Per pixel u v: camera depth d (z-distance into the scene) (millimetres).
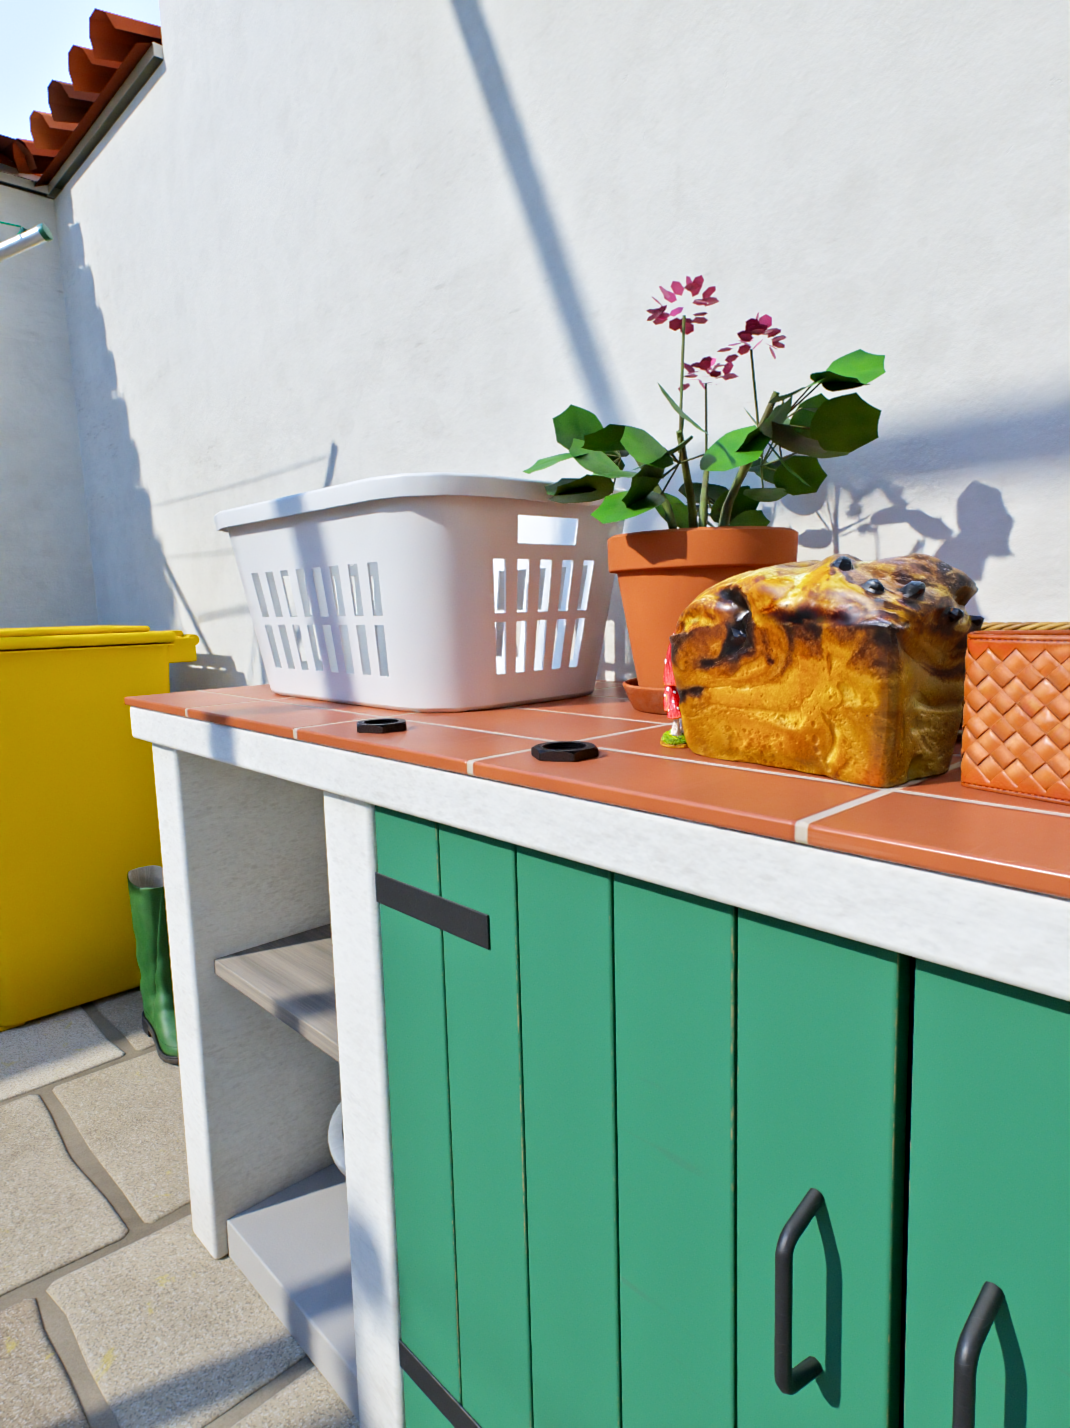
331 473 1791
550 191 1262
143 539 2614
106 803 2077
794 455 978
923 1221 458
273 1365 1105
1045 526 844
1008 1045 415
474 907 717
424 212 1476
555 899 642
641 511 800
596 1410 675
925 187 890
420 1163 827
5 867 1947
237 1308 1195
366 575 946
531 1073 687
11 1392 1083
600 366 1230
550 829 601
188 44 2025
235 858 1244
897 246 916
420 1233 842
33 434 2837
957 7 853
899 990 455
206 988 1230
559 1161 673
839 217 958
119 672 2061
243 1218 1282
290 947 1266
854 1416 504
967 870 392
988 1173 430
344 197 1642
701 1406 592
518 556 942
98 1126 1625
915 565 528
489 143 1343
